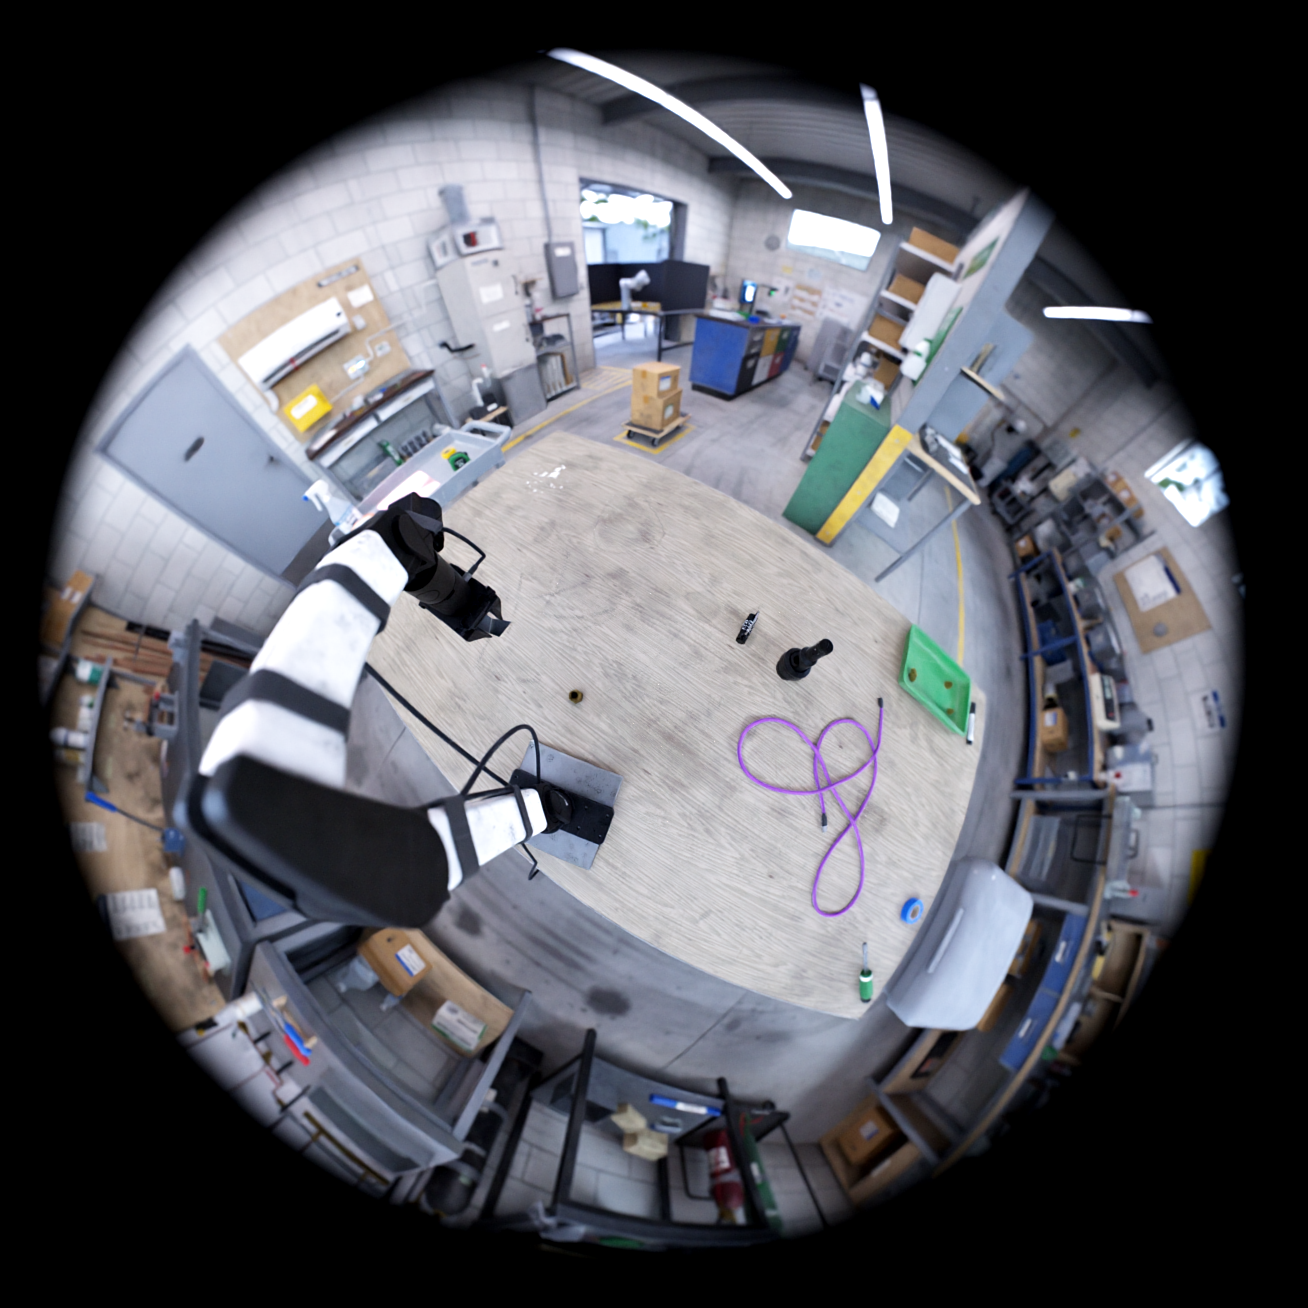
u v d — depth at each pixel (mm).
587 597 580
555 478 722
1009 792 1009
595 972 840
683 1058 611
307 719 75
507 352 1540
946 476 783
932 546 1775
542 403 2286
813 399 2721
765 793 450
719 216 1442
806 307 2547
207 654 783
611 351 3196
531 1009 725
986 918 223
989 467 2281
